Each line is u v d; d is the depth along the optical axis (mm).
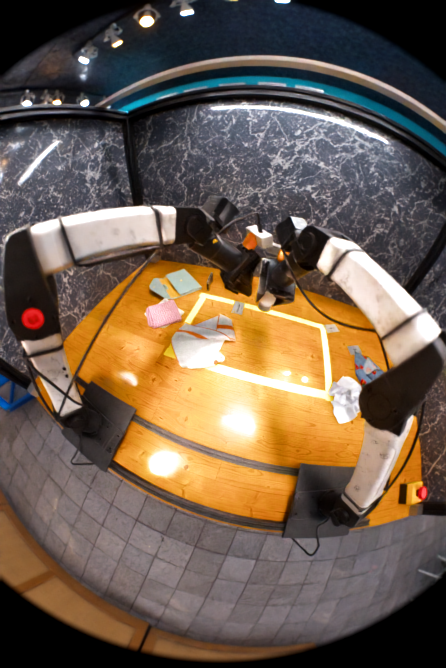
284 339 567
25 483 401
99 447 284
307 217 522
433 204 206
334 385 425
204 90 209
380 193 318
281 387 449
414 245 364
